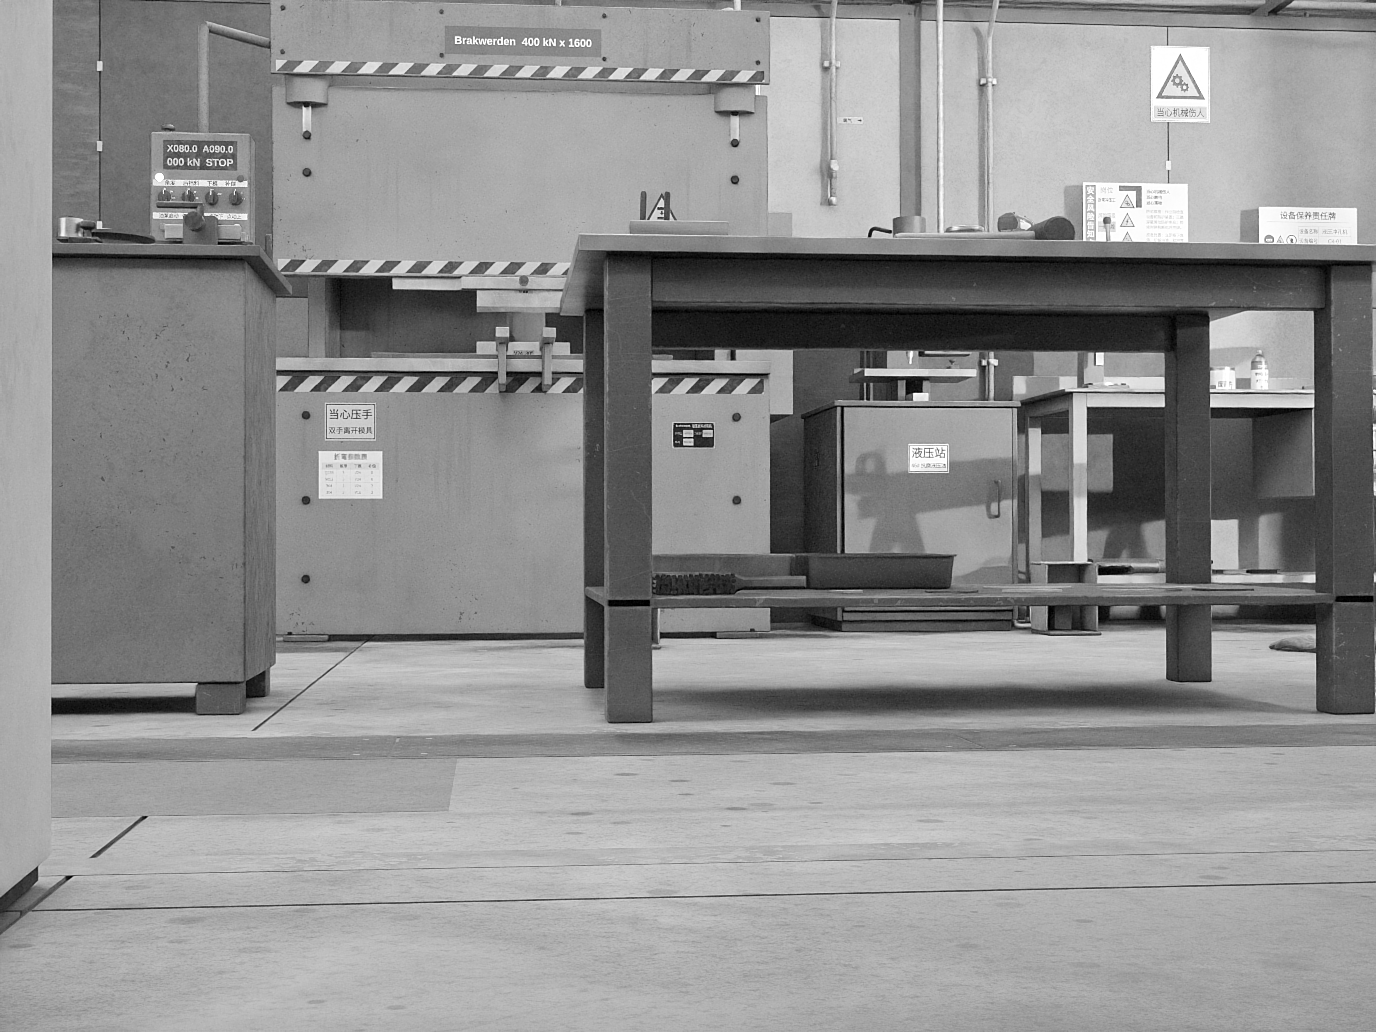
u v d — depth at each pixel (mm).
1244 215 7636
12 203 1625
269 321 3914
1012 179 7541
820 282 3423
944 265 3446
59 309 3503
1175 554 4298
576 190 6243
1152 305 3485
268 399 3895
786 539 7432
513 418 6185
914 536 6640
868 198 7482
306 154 6157
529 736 3125
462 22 6150
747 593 3588
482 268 6208
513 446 6184
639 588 3363
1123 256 3418
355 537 6129
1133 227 7511
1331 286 3501
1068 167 7565
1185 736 3103
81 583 3500
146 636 3511
